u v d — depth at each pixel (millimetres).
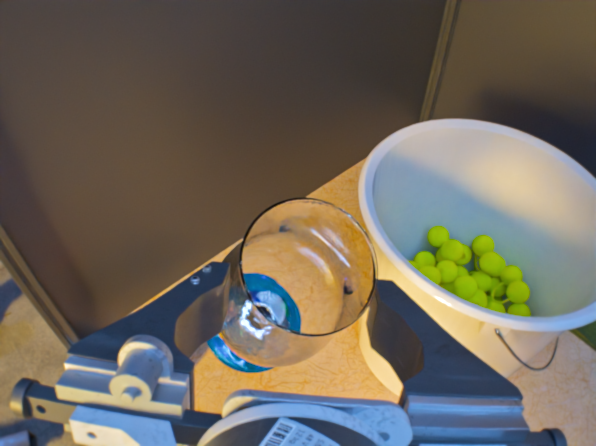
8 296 1483
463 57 803
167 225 570
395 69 755
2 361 1312
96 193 460
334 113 700
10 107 340
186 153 524
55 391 127
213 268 199
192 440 126
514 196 534
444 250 563
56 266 471
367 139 825
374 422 110
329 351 587
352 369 570
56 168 407
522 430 127
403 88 814
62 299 504
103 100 405
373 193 461
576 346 595
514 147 499
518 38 702
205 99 497
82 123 402
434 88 868
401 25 690
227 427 105
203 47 453
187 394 132
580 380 558
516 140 493
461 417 131
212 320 189
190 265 654
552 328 319
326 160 763
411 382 141
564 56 658
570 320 322
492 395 137
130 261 556
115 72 397
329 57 611
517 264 569
